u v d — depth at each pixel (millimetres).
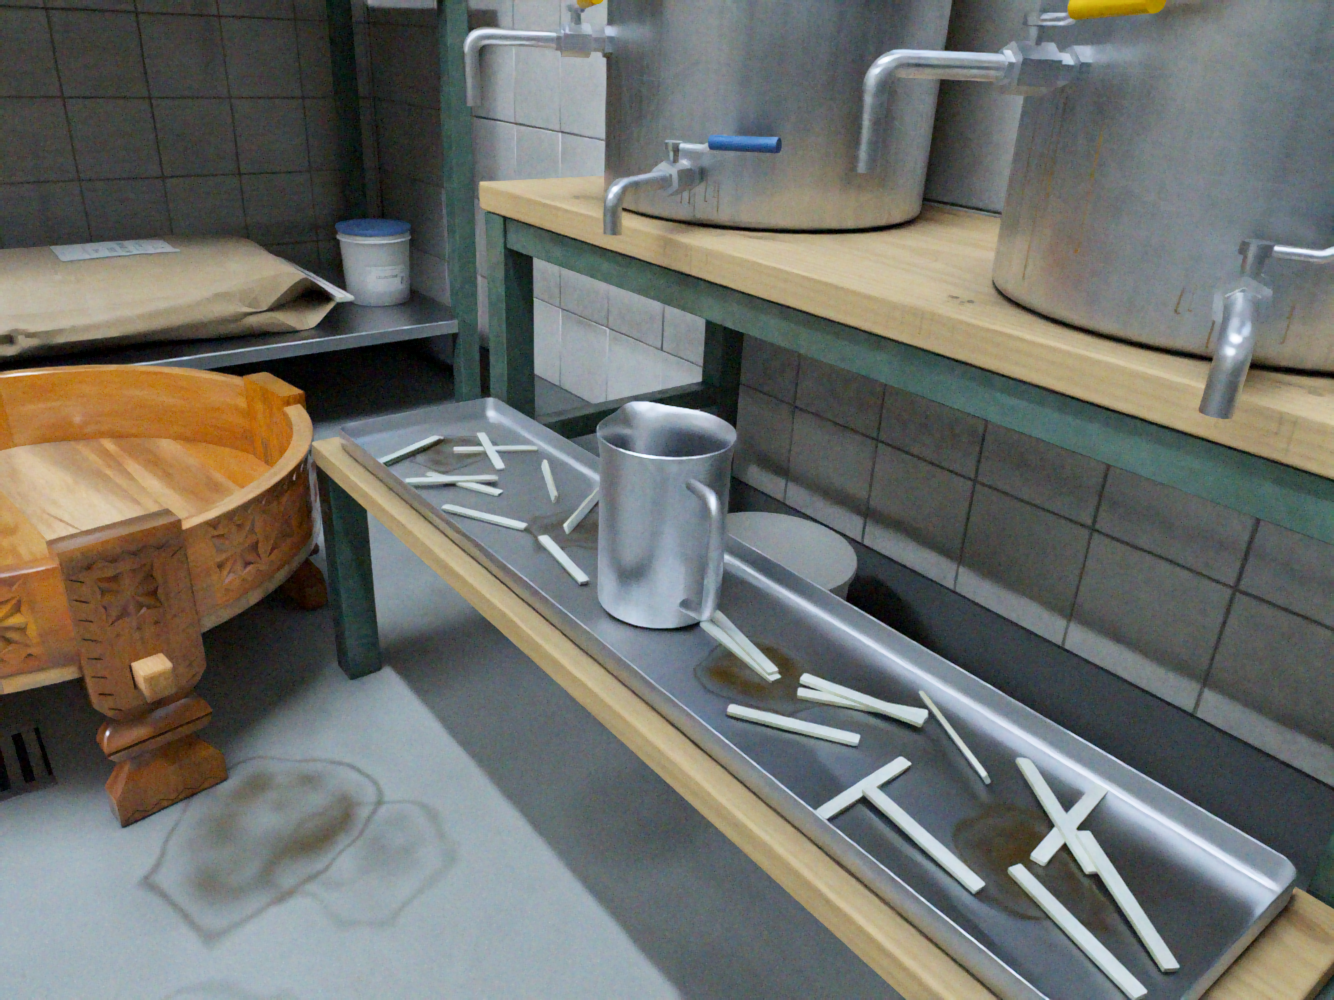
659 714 678
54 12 1844
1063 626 1139
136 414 1336
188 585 931
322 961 838
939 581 1268
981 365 653
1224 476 551
